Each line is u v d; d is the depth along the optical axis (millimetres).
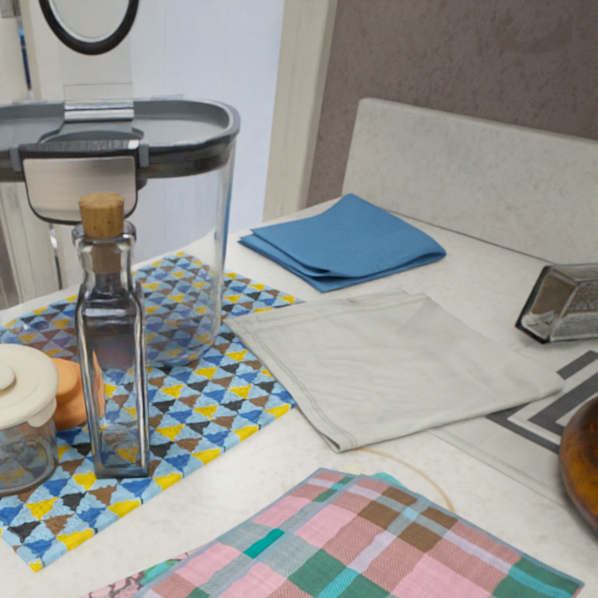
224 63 1510
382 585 260
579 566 287
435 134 550
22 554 298
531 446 349
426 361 410
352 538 279
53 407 303
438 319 451
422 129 558
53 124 365
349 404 377
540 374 382
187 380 403
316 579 264
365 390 388
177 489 334
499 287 494
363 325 439
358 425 356
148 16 1334
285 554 276
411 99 569
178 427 367
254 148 1721
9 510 320
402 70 564
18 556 303
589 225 487
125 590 277
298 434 365
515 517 311
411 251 515
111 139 365
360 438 346
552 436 355
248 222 1876
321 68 618
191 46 1433
